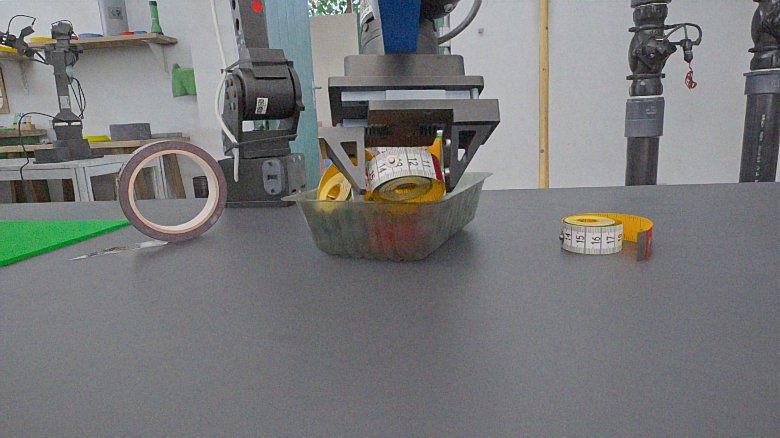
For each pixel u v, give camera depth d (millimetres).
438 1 326
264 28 642
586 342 237
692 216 488
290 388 209
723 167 2005
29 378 229
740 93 1940
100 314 304
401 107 320
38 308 320
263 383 214
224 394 207
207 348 251
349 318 280
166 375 225
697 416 177
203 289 342
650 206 546
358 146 339
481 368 218
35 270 410
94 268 408
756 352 220
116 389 215
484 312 279
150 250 459
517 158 2098
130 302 323
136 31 2459
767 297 280
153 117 2732
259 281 353
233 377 221
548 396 194
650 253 374
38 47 2556
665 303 279
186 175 2780
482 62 2034
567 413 183
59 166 1762
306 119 2990
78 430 187
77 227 566
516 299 296
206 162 491
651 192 632
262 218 587
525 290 310
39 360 247
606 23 1947
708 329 244
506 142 2090
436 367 221
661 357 220
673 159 2022
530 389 200
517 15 1981
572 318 265
